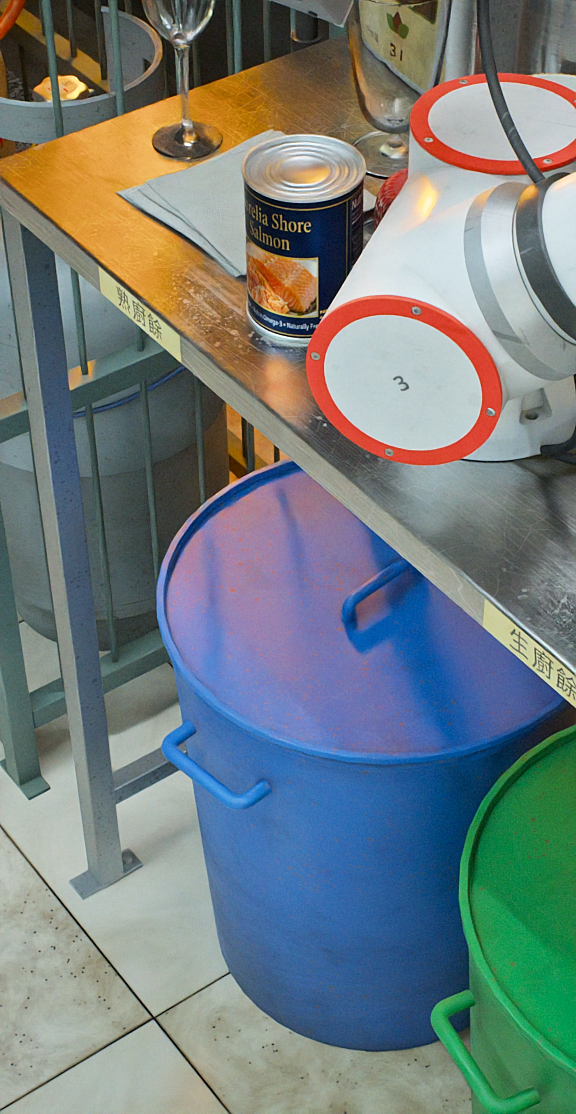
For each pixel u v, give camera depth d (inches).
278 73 66.52
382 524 50.63
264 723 67.53
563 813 64.48
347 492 51.48
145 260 58.44
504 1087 62.63
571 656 46.25
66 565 73.50
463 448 44.73
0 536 80.80
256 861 73.56
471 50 57.66
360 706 68.07
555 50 57.84
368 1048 80.17
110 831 84.55
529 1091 59.71
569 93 48.83
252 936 77.91
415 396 44.22
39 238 61.28
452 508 50.14
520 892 62.14
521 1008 58.98
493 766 68.09
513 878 62.55
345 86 65.83
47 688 89.31
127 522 90.27
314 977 77.17
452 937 75.17
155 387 85.69
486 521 49.77
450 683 68.83
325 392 45.08
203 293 57.17
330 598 72.03
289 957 76.97
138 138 63.53
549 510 50.05
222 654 69.98
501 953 60.44
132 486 88.96
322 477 52.29
